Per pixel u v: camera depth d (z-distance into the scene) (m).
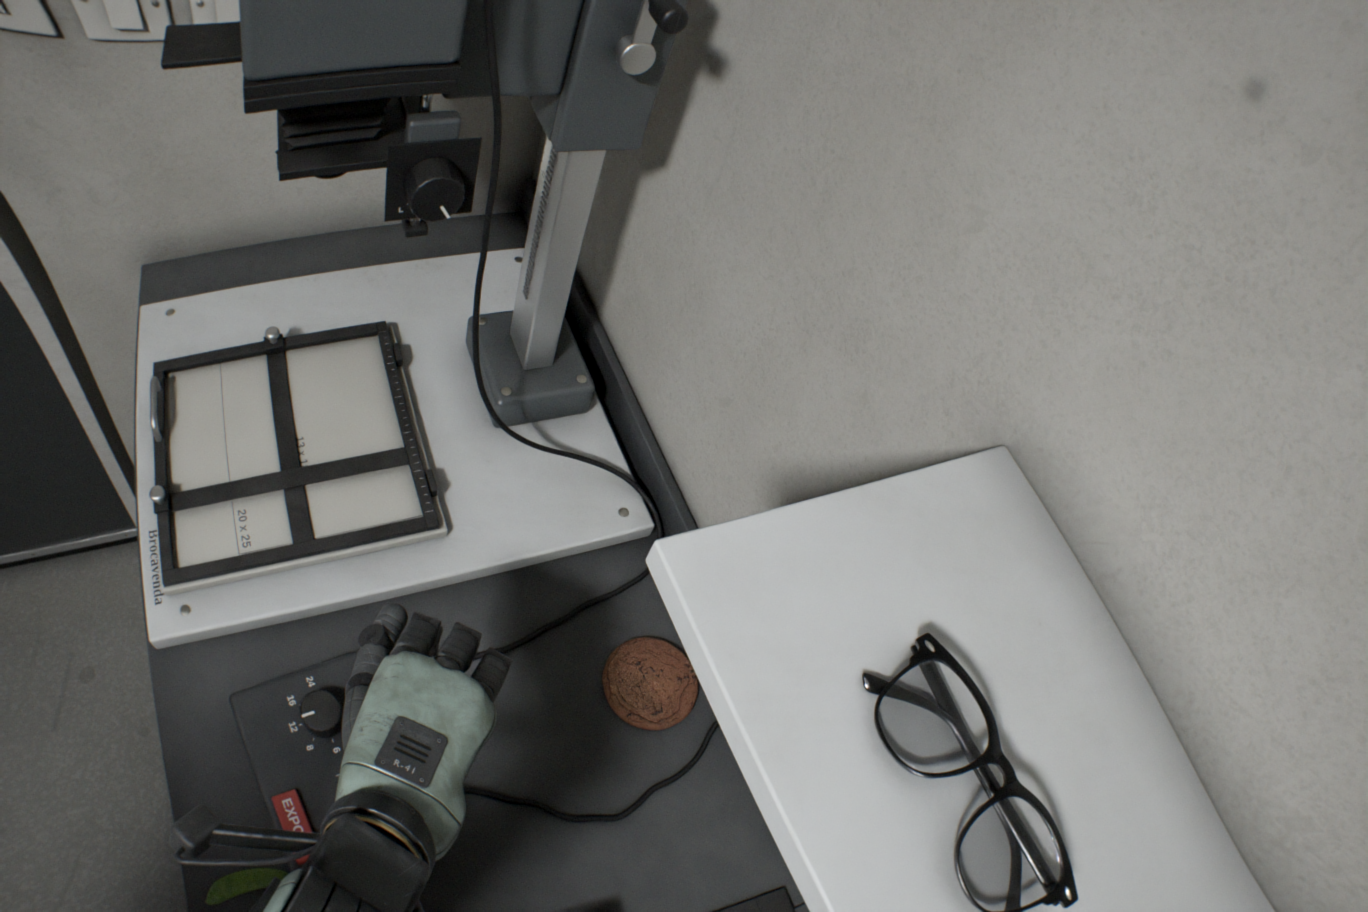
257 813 0.585
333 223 1.030
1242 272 0.312
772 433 0.697
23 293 0.828
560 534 0.834
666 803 0.722
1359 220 0.257
